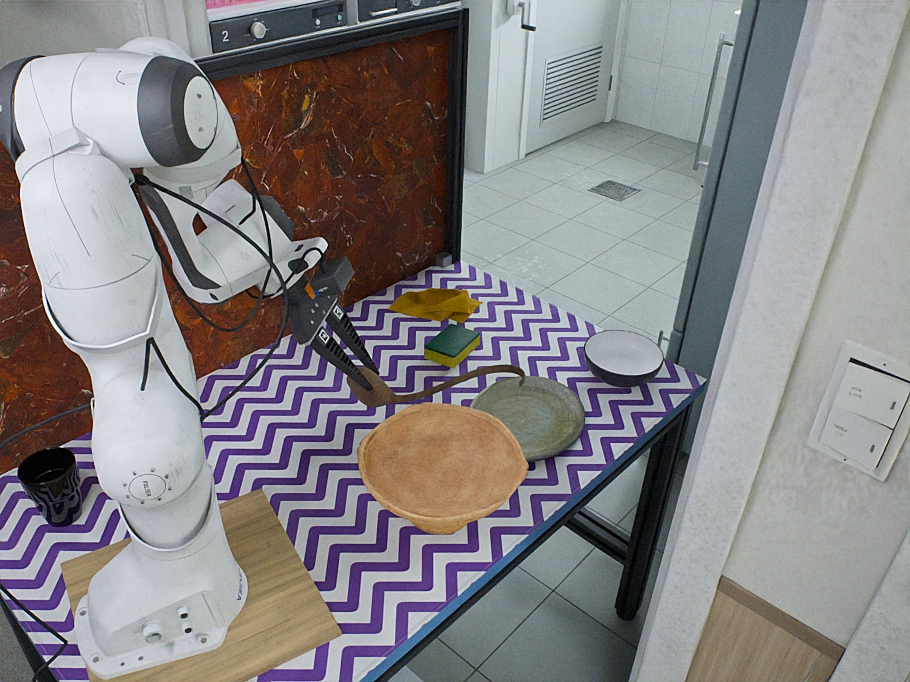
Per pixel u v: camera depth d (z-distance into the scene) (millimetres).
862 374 652
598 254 3466
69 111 715
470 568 1135
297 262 1203
